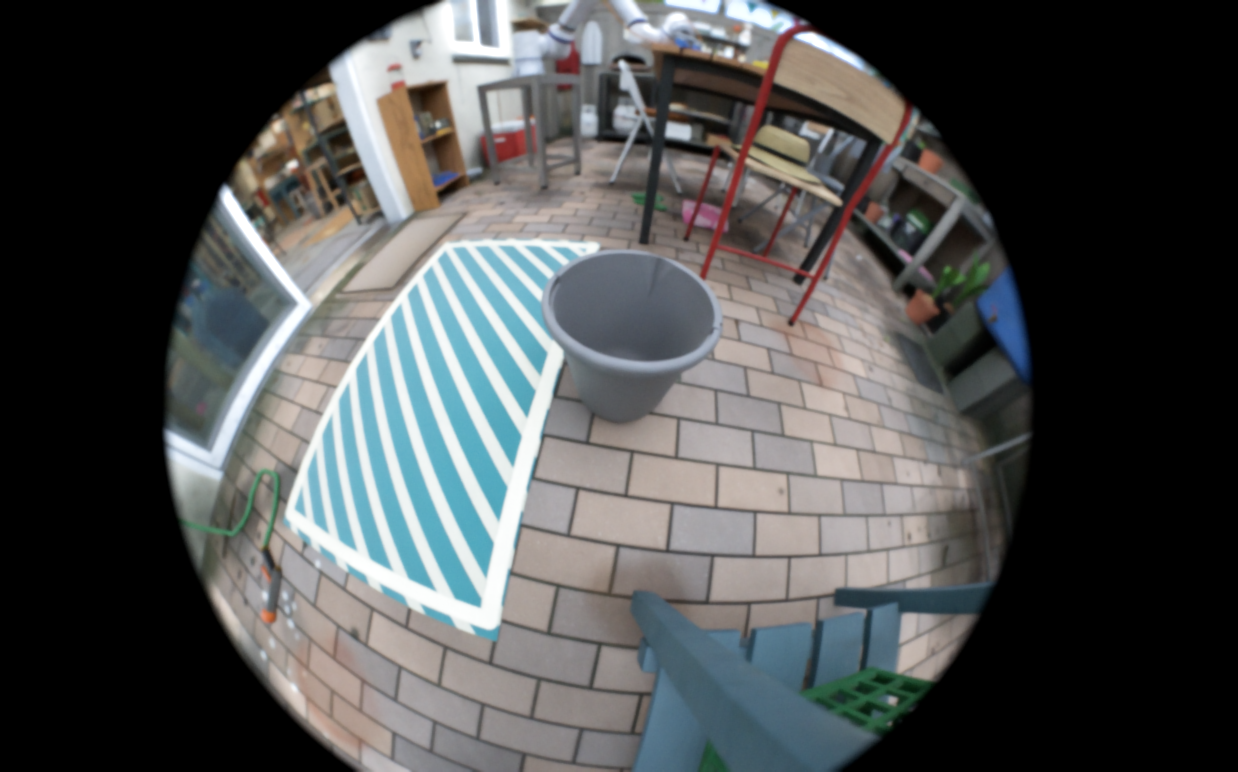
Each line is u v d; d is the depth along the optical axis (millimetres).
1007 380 368
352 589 388
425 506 497
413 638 363
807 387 682
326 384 643
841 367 733
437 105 899
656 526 506
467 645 373
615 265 469
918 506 487
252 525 390
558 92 2012
